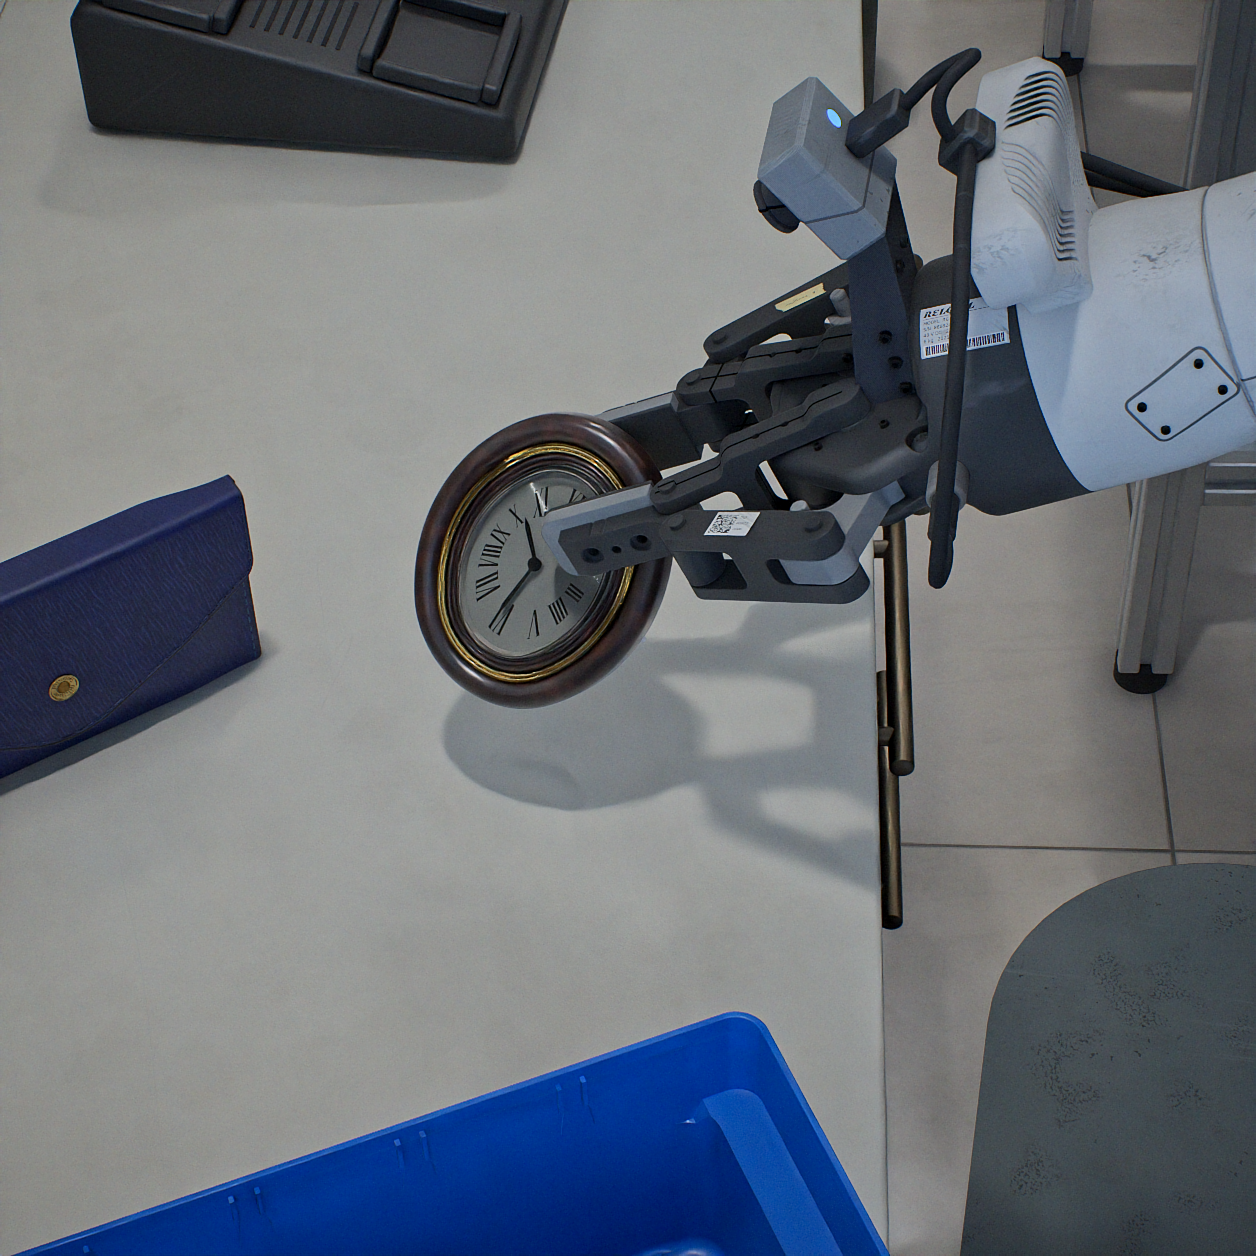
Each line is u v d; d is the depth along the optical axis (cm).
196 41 110.7
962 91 250.4
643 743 89.3
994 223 68.7
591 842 86.3
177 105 113.0
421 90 111.1
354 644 92.9
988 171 70.3
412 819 87.1
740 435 77.5
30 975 83.0
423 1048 80.7
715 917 84.0
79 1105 79.5
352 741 89.6
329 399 102.2
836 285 82.0
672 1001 81.7
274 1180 67.4
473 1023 81.3
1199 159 163.1
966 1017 175.2
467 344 104.4
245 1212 67.8
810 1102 79.0
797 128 71.2
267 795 88.0
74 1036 81.3
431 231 109.6
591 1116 70.6
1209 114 160.9
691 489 77.6
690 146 113.4
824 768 88.3
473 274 107.5
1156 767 190.2
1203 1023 137.5
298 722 90.3
